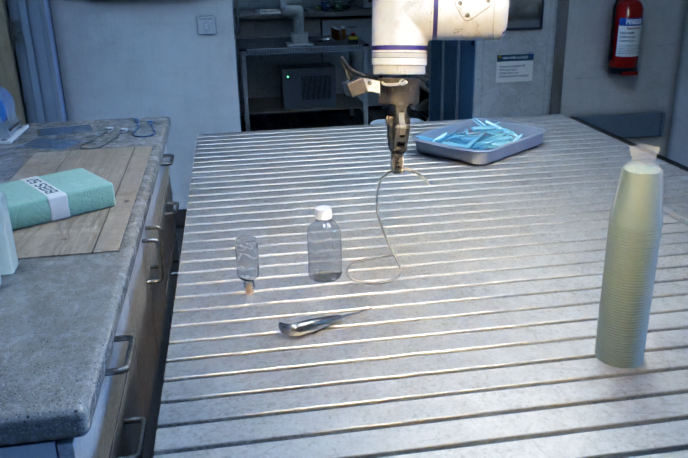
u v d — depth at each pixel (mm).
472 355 1054
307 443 871
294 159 2095
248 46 5571
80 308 1024
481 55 3896
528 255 1401
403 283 1290
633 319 987
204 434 892
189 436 889
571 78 4006
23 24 3243
